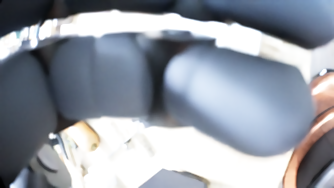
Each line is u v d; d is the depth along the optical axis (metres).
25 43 0.160
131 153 0.229
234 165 0.159
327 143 0.268
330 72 0.502
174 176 0.163
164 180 0.154
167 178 0.158
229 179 0.164
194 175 0.183
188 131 0.176
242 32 0.097
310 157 0.301
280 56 0.126
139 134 0.204
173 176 0.163
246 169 0.154
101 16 0.219
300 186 0.279
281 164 0.137
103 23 0.217
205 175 0.176
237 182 0.160
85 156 0.340
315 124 0.320
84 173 0.358
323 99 0.397
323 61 0.656
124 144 0.215
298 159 0.342
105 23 0.215
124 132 0.226
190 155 0.180
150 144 0.205
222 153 0.162
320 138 0.311
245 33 0.097
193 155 0.178
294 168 0.349
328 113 0.304
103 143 0.267
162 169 0.173
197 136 0.172
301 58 0.117
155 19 0.172
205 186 0.152
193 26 0.100
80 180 0.439
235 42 0.104
